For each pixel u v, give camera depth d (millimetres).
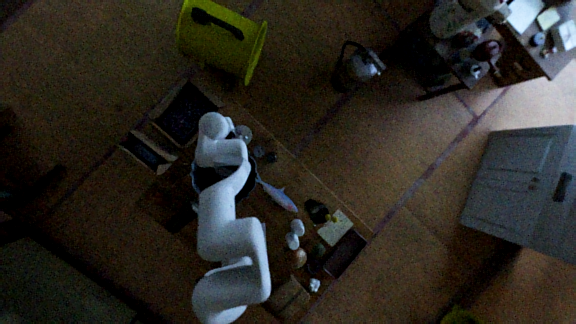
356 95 1911
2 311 1252
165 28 1703
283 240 1188
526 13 1657
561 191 1498
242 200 1149
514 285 2205
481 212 1938
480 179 2033
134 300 1788
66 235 1704
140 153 1472
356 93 1910
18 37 1600
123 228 1747
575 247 1396
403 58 1786
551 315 2271
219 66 1517
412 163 2010
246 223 578
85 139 1681
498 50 1459
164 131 1578
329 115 1892
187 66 1735
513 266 2193
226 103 1786
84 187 1698
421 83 1816
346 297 2006
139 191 1745
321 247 1180
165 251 1794
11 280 1379
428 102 1994
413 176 2018
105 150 1701
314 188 1192
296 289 1171
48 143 1655
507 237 1715
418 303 2096
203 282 583
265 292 584
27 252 1554
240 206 1150
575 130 1562
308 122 1875
